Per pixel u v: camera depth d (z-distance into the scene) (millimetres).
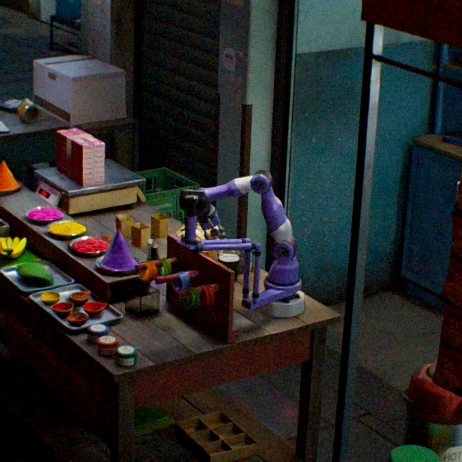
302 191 5411
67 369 3800
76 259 3995
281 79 5134
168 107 5937
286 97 5163
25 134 5480
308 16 5112
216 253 4321
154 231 4449
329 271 5666
